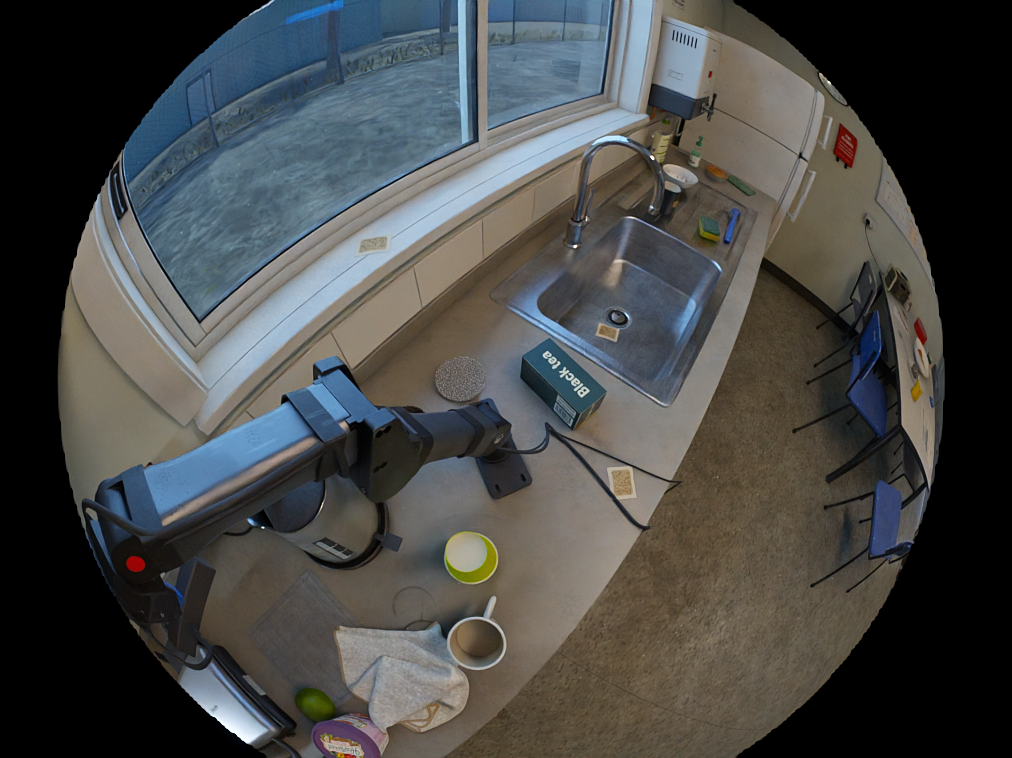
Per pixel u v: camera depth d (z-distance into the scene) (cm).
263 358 47.6
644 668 112.9
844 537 131.7
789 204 131.8
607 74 95.9
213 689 28.8
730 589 128.1
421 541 59.7
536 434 70.6
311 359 60.3
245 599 50.4
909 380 101.8
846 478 150.7
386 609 53.0
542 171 77.8
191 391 40.6
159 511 14.6
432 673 45.0
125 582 10.8
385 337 74.7
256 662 43.5
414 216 64.4
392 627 51.4
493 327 83.8
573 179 99.8
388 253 58.8
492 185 70.5
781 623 113.9
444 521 61.7
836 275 191.8
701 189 126.5
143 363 31.0
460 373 75.7
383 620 51.9
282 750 30.1
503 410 73.1
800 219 190.0
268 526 42.1
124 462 32.7
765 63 82.2
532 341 81.9
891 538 84.9
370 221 63.6
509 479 64.9
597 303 111.4
